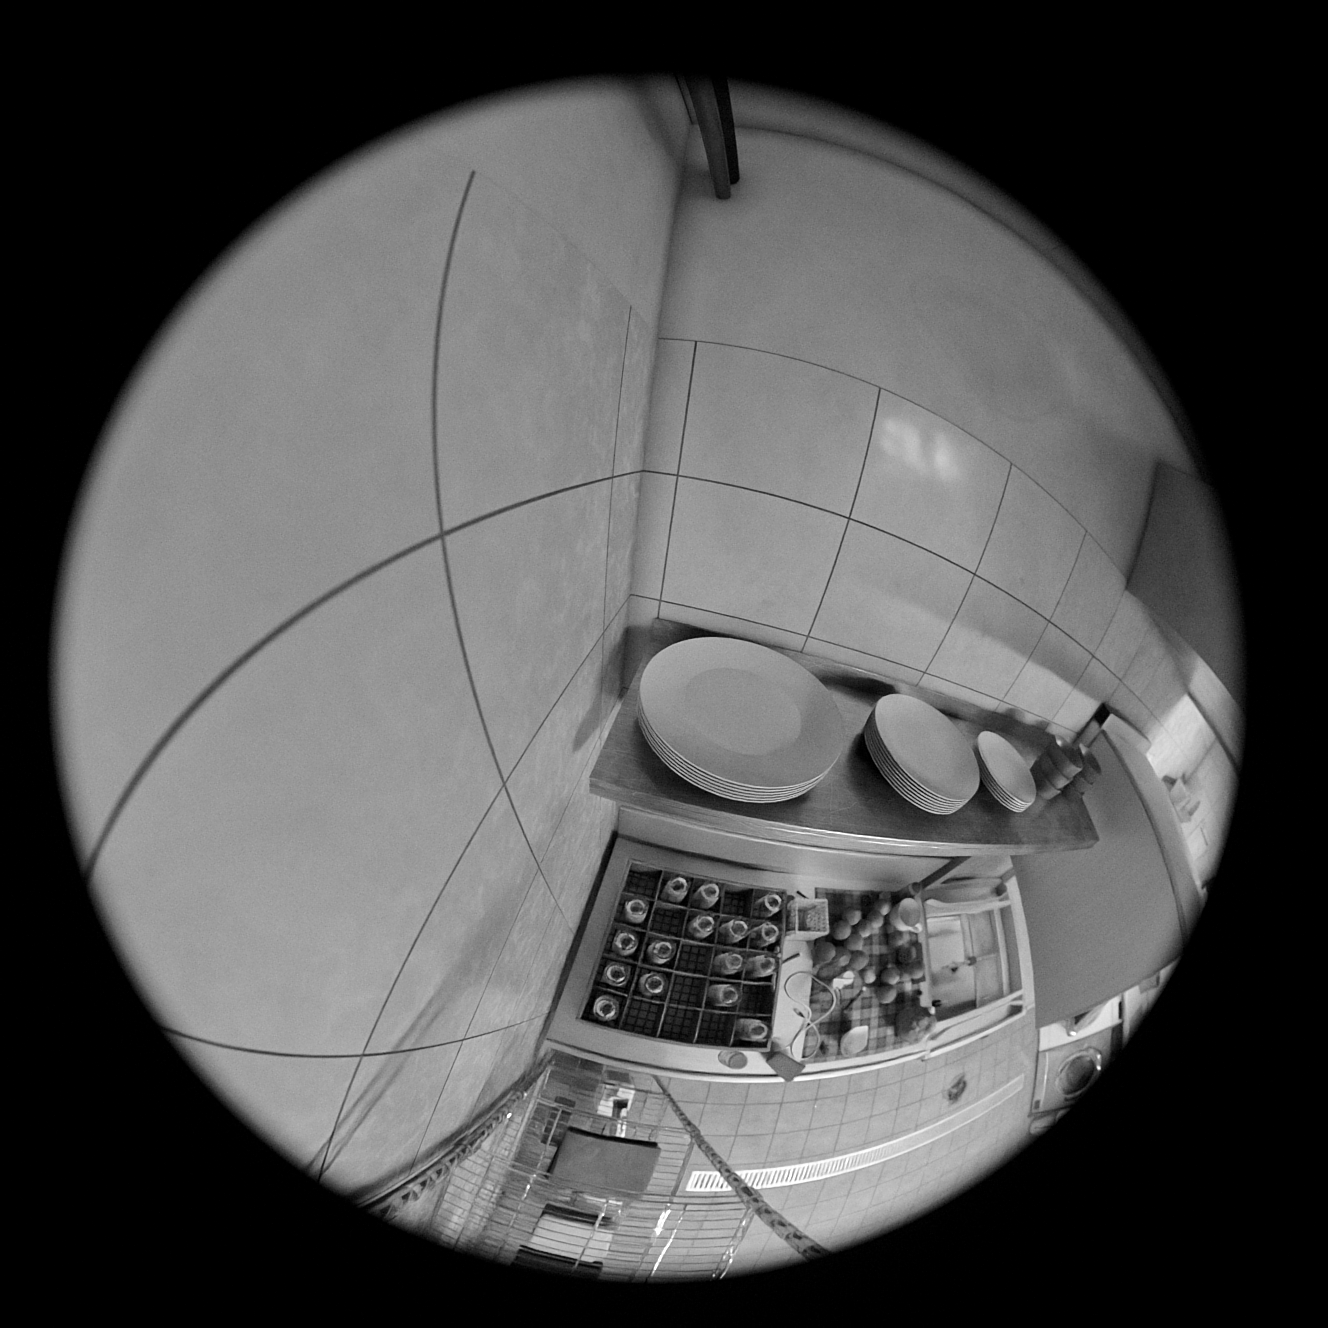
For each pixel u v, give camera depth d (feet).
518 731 0.879
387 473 0.297
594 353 0.636
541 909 1.383
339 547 0.269
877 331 0.715
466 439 0.406
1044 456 0.647
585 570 1.088
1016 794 1.048
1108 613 0.787
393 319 0.171
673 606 1.796
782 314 0.810
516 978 1.127
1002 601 1.186
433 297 0.194
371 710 0.378
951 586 1.275
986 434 0.776
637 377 0.963
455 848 0.639
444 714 0.555
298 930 0.207
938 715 1.421
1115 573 0.638
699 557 1.602
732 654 1.651
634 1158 0.679
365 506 0.285
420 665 0.469
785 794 1.060
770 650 1.672
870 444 1.055
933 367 0.710
